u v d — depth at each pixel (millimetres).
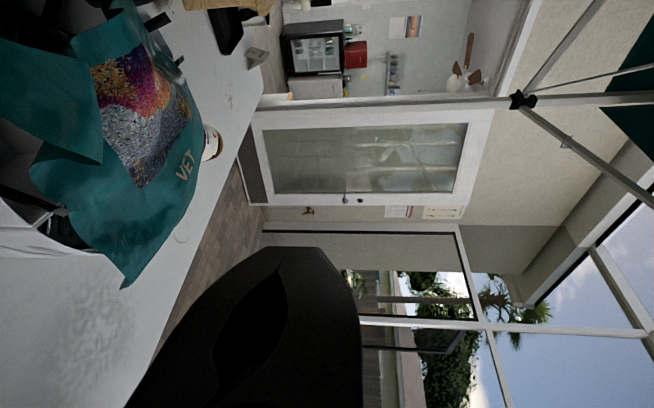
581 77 2039
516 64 2006
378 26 4421
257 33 3297
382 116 2311
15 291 297
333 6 4277
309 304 106
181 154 349
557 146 2445
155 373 87
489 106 1097
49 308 329
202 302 110
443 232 3176
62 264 344
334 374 83
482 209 3057
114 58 235
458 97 2268
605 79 2035
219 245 2387
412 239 3529
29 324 309
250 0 565
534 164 2595
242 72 884
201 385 83
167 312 534
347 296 109
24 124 192
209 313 105
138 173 292
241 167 2734
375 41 4574
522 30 1859
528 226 3182
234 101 826
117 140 261
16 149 276
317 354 88
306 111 1180
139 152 279
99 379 393
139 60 247
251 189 2876
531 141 2433
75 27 279
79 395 365
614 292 2659
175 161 339
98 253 277
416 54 4658
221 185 747
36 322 316
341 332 94
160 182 317
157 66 322
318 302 107
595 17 1785
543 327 2465
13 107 192
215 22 686
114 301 418
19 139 269
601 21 1797
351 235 3580
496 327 2502
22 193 221
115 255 289
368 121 2347
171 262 546
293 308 105
